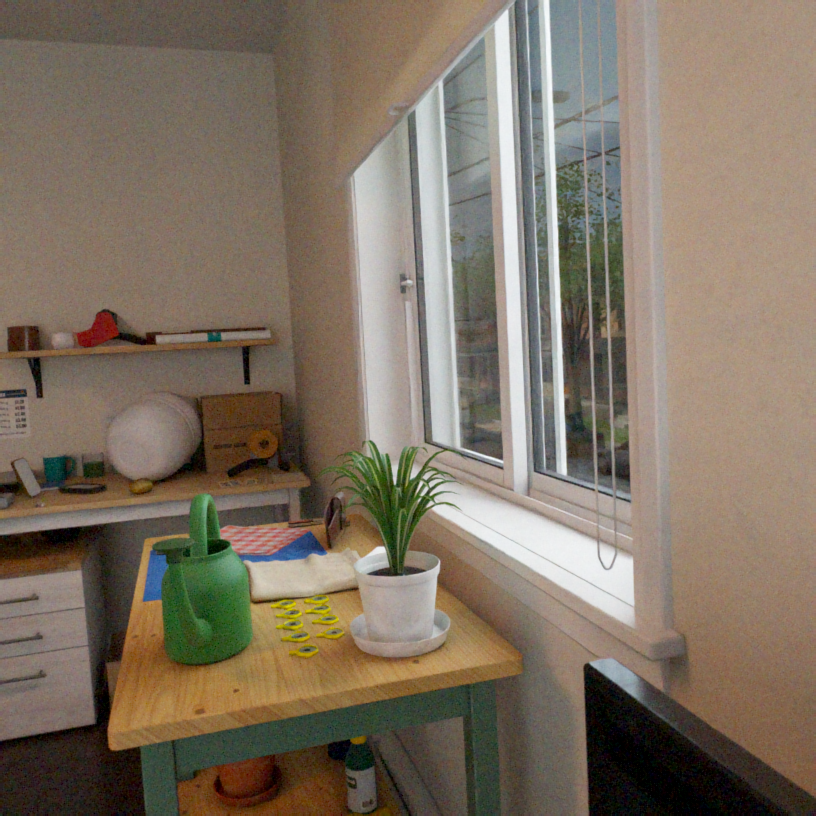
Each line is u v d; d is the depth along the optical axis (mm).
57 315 2865
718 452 666
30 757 2250
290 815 1504
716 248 649
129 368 2949
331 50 1855
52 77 2810
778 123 573
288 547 1511
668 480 737
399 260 1926
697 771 394
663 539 739
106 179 2884
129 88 2887
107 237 2898
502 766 1217
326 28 2055
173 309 2982
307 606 1157
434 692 937
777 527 605
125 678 931
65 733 2385
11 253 2808
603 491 1165
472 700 946
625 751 460
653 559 751
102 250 2896
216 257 3016
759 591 630
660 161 712
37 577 2335
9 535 2865
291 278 3008
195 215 2984
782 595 605
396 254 1923
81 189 2862
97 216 2883
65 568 2357
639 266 736
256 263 3062
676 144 689
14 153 2790
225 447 2793
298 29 2456
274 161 3057
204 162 2981
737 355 634
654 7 701
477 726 950
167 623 973
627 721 456
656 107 708
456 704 946
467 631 1022
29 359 2711
